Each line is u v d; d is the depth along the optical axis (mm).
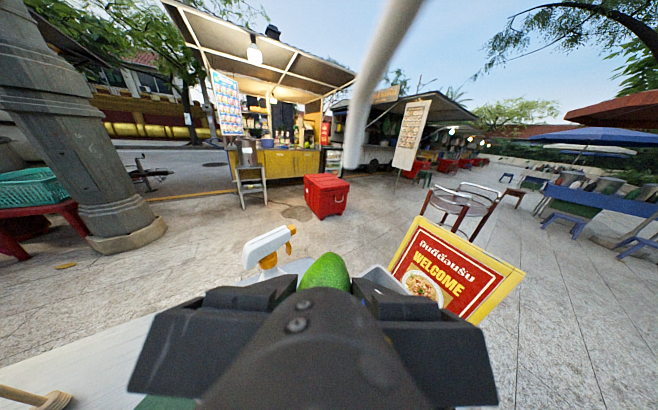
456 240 599
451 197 1458
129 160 3727
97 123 954
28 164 1213
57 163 843
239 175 2239
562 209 2386
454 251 604
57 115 789
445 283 616
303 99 2925
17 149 1158
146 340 51
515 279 445
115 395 180
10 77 667
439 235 658
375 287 113
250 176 2376
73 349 212
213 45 1203
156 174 2219
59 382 183
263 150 2327
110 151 1024
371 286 115
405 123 2669
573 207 2287
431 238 691
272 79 1899
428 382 50
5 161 994
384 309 68
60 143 826
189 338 52
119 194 1082
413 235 772
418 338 55
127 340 230
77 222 1046
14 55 659
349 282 137
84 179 928
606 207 1960
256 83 2073
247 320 55
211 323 54
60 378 186
